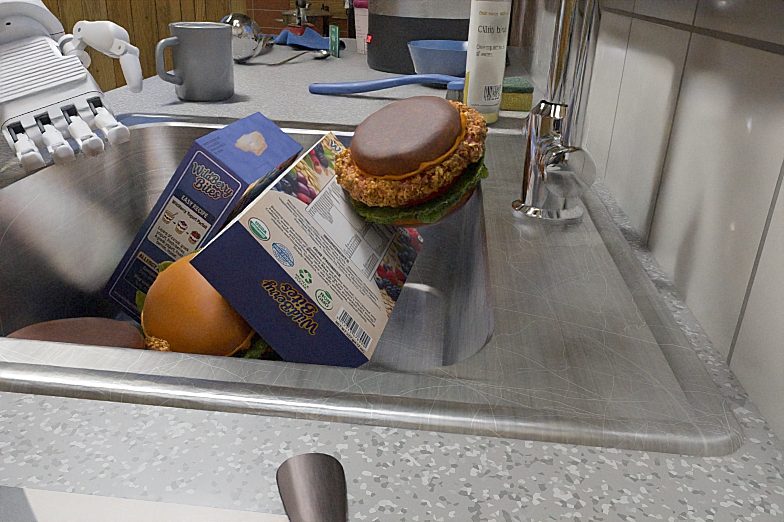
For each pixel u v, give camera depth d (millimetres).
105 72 3182
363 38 1417
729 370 309
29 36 539
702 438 255
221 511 217
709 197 350
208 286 521
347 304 505
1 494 220
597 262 415
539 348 316
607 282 388
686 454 252
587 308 357
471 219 585
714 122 350
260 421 261
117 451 242
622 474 241
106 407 266
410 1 1116
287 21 2467
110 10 3064
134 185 723
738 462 249
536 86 1100
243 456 242
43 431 251
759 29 306
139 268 628
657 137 445
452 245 732
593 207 511
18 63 520
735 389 295
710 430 260
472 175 559
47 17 551
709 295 340
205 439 250
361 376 289
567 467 243
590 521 219
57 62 527
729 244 321
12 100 502
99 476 230
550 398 279
